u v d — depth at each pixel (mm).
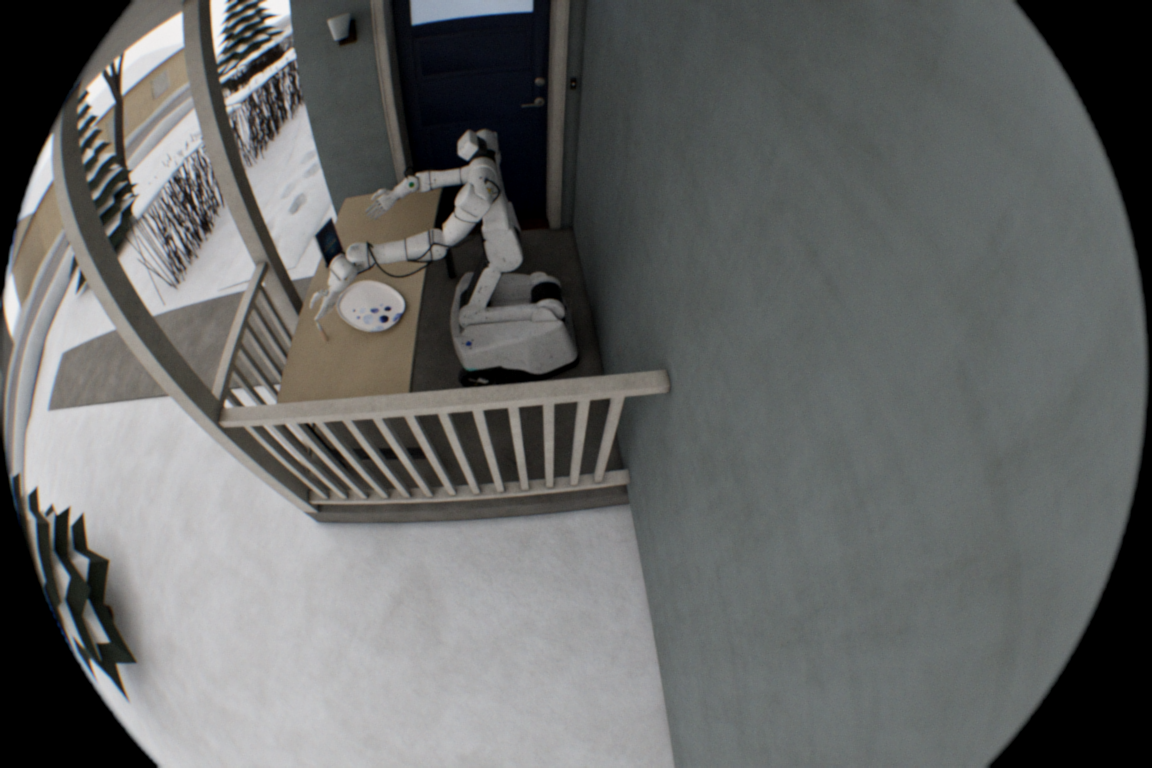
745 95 706
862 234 494
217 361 2668
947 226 333
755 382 865
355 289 1888
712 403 1095
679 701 1377
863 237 493
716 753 955
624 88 1483
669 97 1082
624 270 1865
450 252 2734
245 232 1526
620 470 2117
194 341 2762
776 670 721
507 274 2427
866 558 506
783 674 690
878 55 339
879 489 494
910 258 409
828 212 560
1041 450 210
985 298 294
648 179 1393
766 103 645
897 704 335
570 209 3111
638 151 1451
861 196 477
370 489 2105
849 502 563
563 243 3144
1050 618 113
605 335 2417
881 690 386
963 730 159
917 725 266
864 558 511
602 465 1913
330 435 1424
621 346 2062
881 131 397
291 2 1347
